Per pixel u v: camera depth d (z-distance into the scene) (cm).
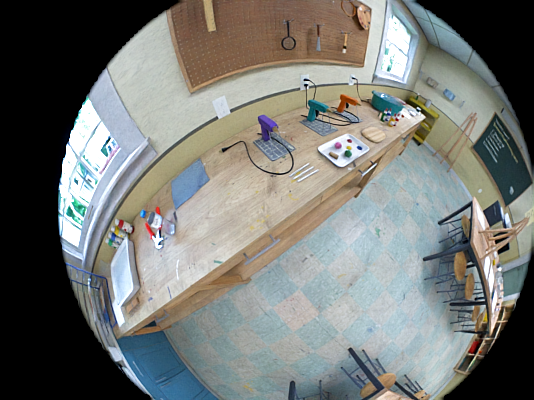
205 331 82.0
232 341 81.0
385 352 67.7
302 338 86.2
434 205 139.9
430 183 157.8
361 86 89.3
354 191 125.8
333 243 124.8
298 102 75.8
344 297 102.5
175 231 42.1
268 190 49.0
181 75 23.1
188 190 50.0
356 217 135.6
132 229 39.7
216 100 44.7
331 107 80.4
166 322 63.7
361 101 89.1
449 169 165.8
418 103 138.9
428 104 131.2
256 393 45.9
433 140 182.1
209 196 48.7
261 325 91.7
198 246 39.9
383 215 135.8
